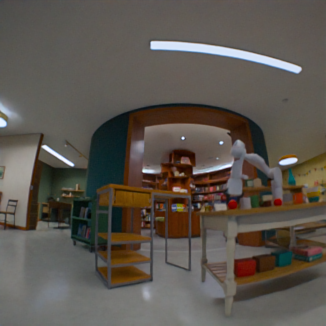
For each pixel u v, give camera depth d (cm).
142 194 167.4
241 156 102.2
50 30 149.4
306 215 101.7
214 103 317.6
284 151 548.7
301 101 273.7
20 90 244.1
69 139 475.1
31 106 297.8
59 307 80.8
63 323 65.6
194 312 91.0
